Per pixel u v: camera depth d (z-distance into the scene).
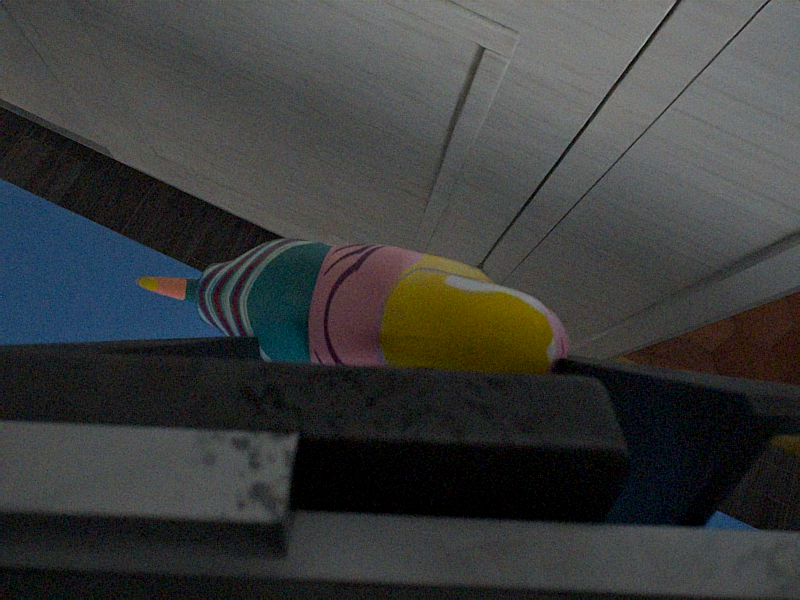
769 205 0.530
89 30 0.772
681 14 0.400
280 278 0.144
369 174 0.802
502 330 0.101
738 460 0.053
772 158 0.480
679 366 1.238
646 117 0.497
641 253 0.692
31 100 1.116
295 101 0.713
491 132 0.604
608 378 0.082
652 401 0.068
